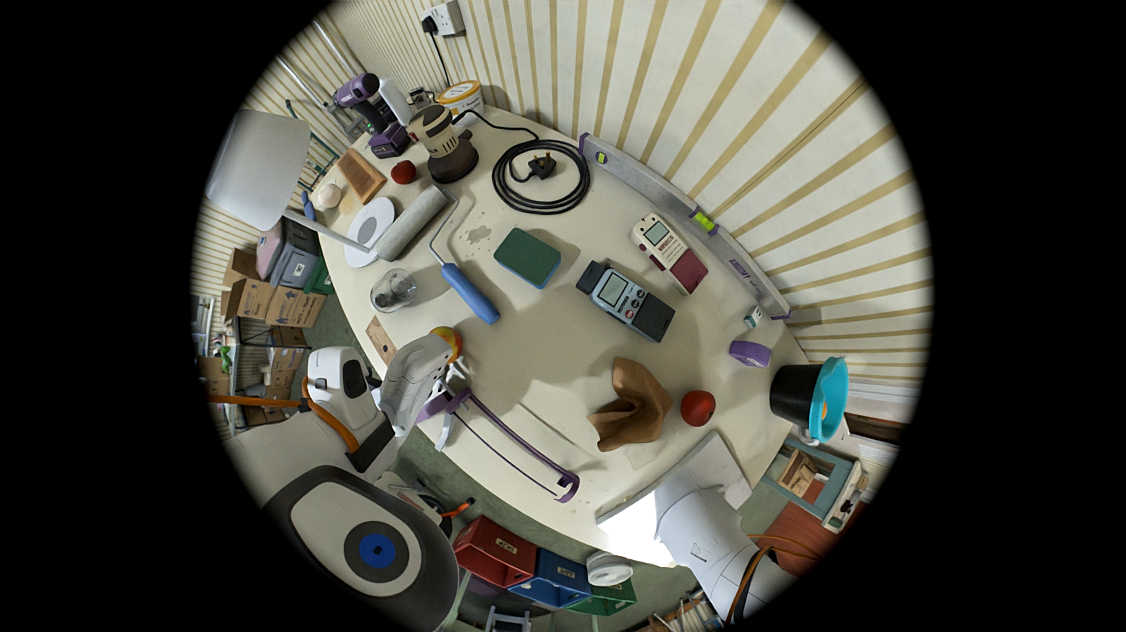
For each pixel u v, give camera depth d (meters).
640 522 0.217
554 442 0.272
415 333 0.303
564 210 0.340
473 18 0.181
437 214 0.347
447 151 0.303
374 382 0.159
